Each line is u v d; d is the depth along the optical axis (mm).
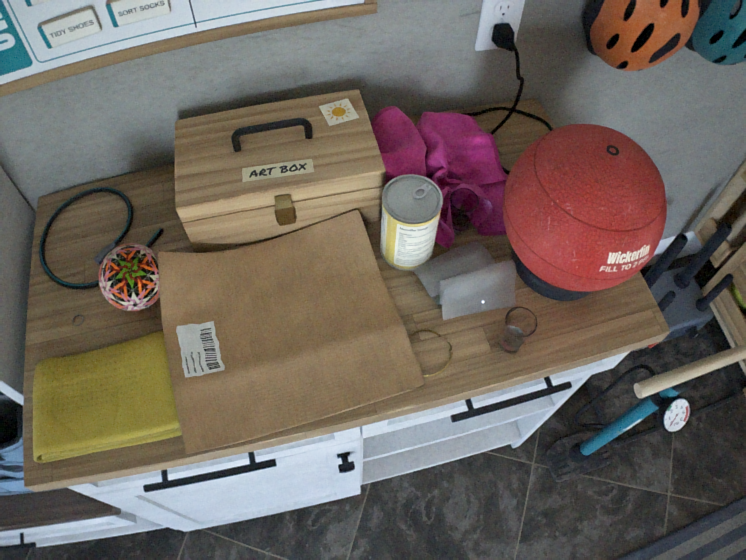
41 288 752
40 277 761
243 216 727
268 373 675
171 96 759
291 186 699
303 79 796
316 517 1334
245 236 765
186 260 725
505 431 1335
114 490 776
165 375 660
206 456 639
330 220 767
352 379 675
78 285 744
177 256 718
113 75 699
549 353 692
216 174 712
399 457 1309
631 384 1487
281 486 1032
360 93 788
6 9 551
